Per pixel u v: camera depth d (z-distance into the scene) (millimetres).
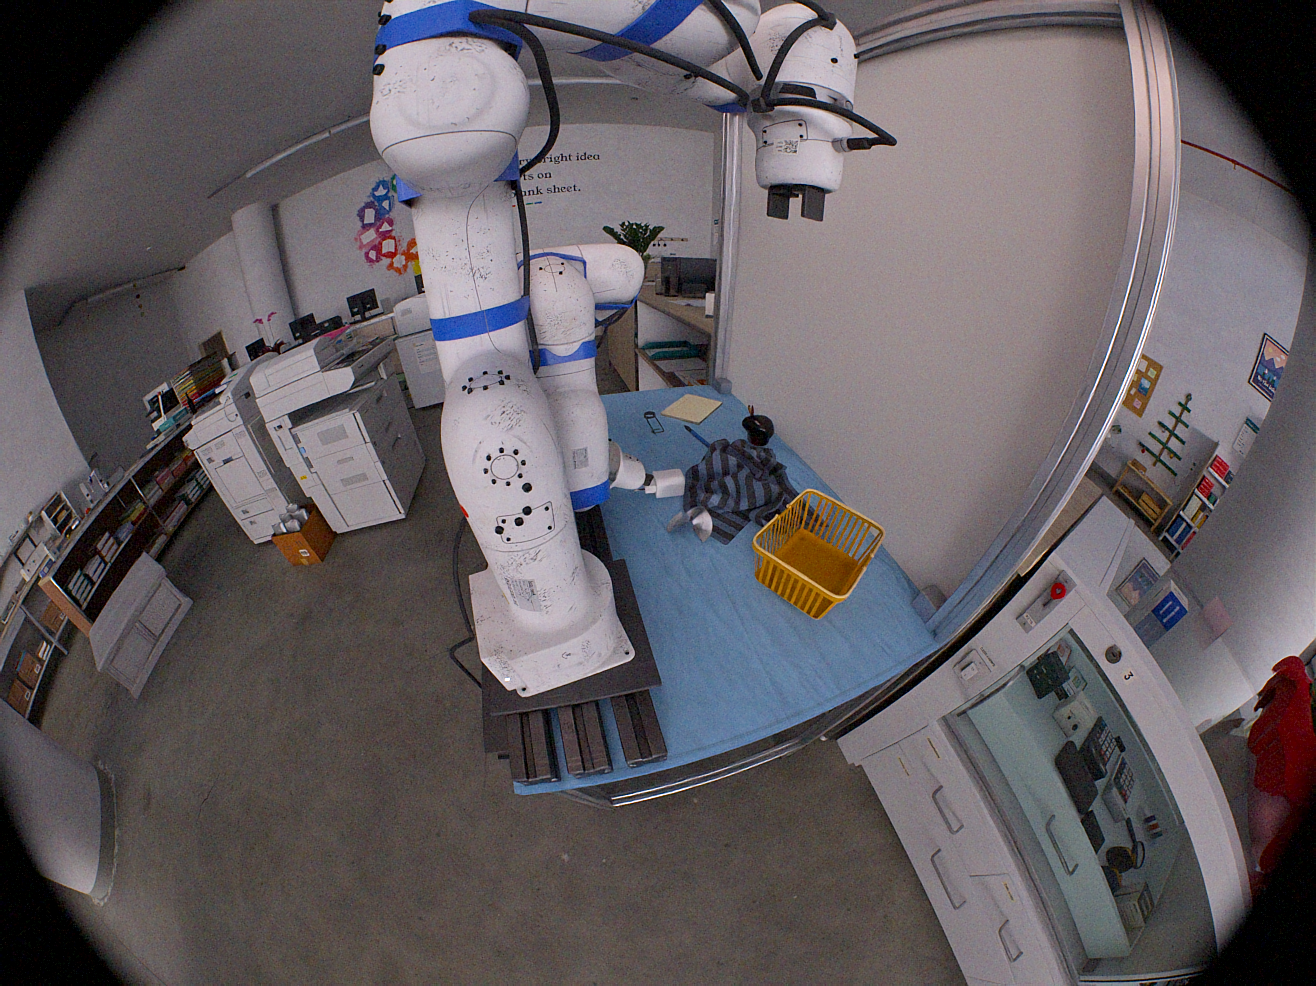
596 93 2968
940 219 263
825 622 436
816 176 153
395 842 632
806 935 486
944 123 171
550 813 809
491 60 58
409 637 1236
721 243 739
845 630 424
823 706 349
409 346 2510
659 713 354
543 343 316
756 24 68
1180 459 1200
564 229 5659
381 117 58
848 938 448
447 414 190
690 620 446
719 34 74
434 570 1517
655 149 4862
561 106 3287
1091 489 475
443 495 1952
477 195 157
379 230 4282
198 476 1886
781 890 614
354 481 1501
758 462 632
